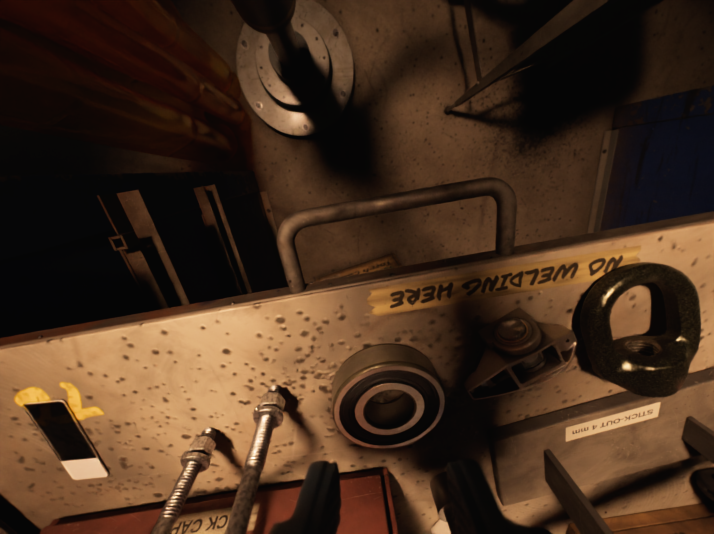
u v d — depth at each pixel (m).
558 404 0.192
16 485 0.185
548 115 0.956
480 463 0.211
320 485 0.085
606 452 0.201
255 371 0.163
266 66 0.756
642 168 0.910
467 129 0.955
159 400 0.166
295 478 0.203
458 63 0.880
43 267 0.259
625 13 0.620
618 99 0.953
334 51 0.806
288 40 0.577
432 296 0.151
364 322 0.155
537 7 0.840
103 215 0.329
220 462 0.190
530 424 0.190
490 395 0.153
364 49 0.849
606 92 0.942
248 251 0.782
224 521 0.178
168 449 0.182
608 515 0.254
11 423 0.165
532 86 0.919
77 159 0.906
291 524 0.071
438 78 0.892
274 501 0.186
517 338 0.141
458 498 0.078
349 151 0.955
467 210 1.065
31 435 0.169
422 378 0.149
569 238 0.160
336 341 0.159
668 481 0.239
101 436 0.174
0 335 0.220
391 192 1.018
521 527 0.065
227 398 0.169
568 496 0.178
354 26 0.826
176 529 0.177
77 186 0.302
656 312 0.168
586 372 0.183
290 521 0.072
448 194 0.136
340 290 0.147
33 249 0.250
